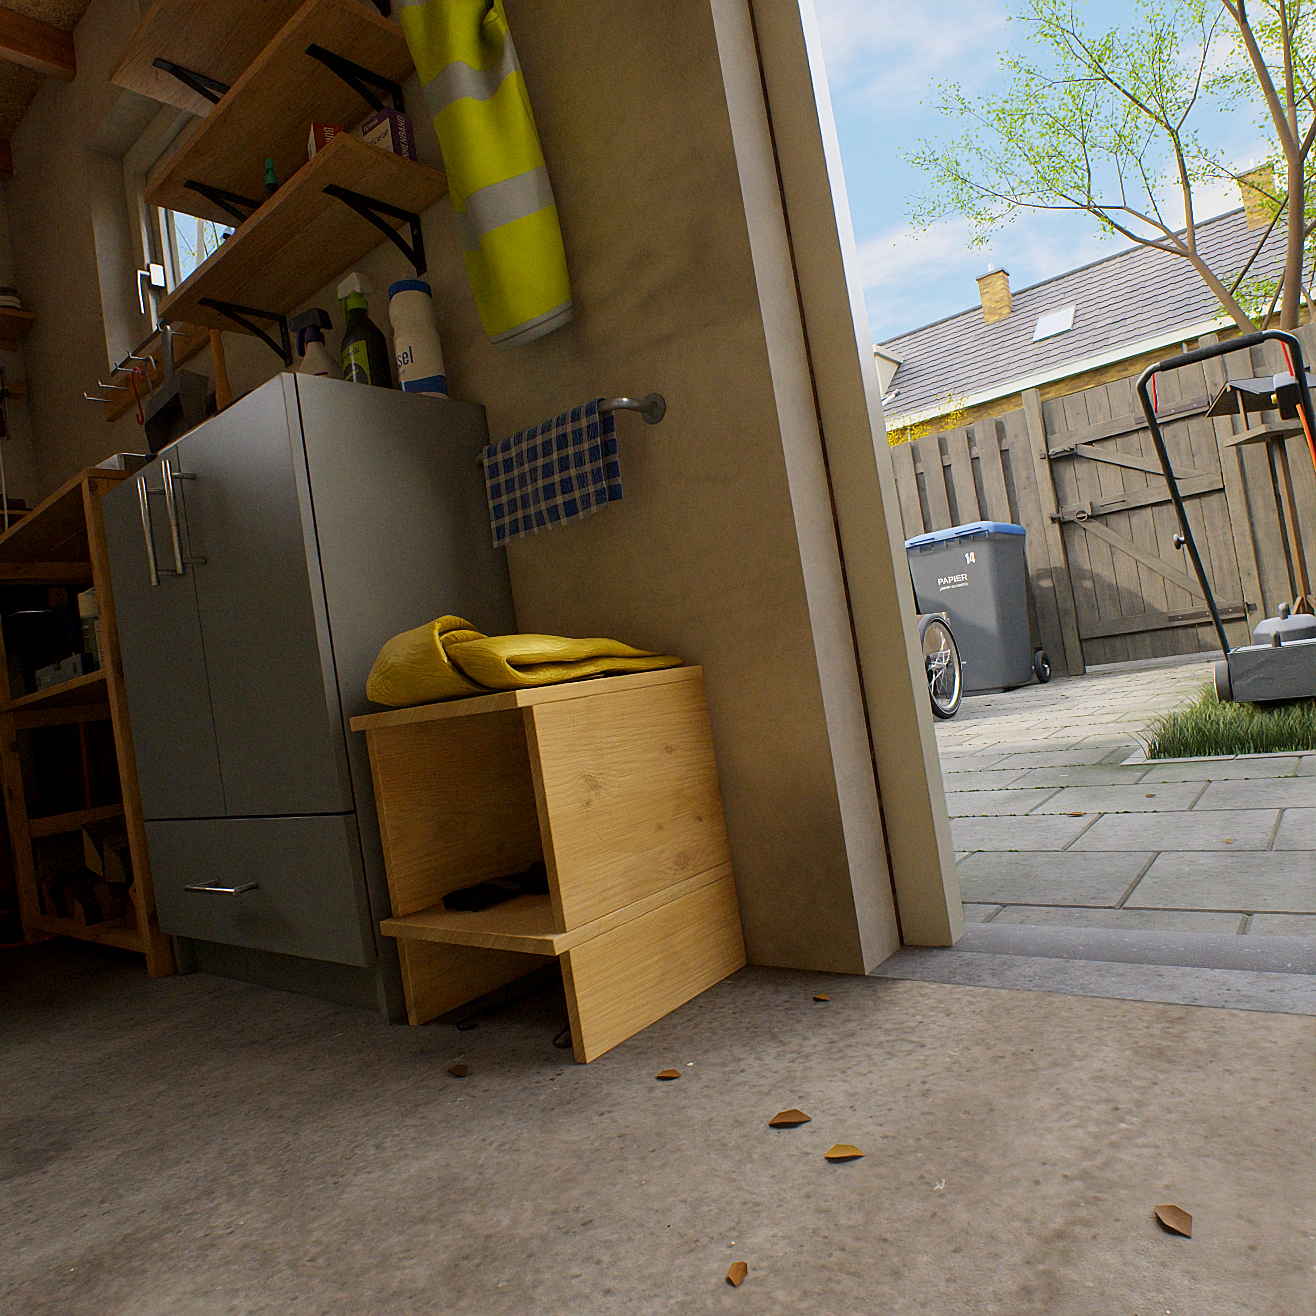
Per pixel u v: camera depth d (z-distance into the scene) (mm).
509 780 1287
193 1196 765
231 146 1560
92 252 2351
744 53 1143
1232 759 2041
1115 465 5541
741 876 1165
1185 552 5335
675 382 1171
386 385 1442
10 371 2723
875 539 1129
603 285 1236
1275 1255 503
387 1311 578
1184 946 976
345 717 1146
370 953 1129
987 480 6014
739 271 1097
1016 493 5903
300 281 1627
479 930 996
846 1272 551
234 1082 1016
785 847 1119
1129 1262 519
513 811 1284
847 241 1147
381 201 1415
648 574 1224
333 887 1155
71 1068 1138
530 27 1286
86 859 1804
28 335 2711
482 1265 613
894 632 1123
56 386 2585
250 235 1450
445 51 1136
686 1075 866
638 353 1206
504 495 1268
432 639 992
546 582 1350
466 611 1322
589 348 1261
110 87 2215
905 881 1138
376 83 1458
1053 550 5764
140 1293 632
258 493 1200
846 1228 595
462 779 1223
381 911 1148
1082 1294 500
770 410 1084
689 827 1111
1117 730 2852
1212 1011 821
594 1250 612
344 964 1239
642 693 1076
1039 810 1833
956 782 2347
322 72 1417
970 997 946
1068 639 5747
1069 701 4084
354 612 1176
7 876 2081
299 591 1151
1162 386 5341
